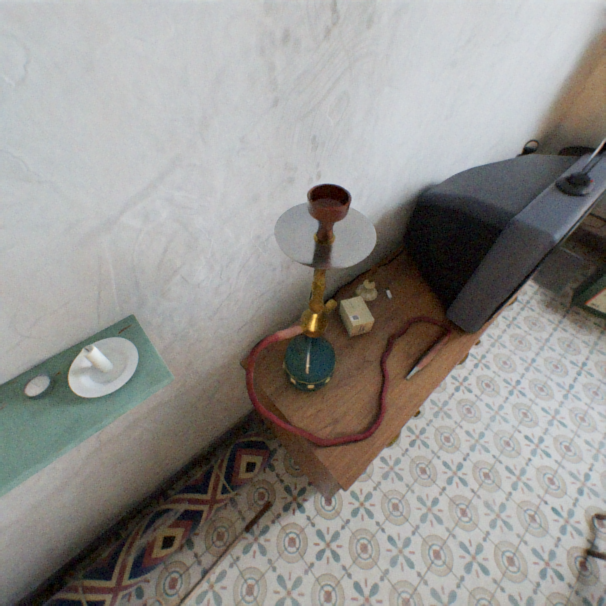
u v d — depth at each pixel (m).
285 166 0.633
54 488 0.770
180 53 0.390
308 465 1.073
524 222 0.757
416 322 1.106
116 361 0.525
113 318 0.573
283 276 0.891
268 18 0.435
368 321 1.015
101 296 0.527
